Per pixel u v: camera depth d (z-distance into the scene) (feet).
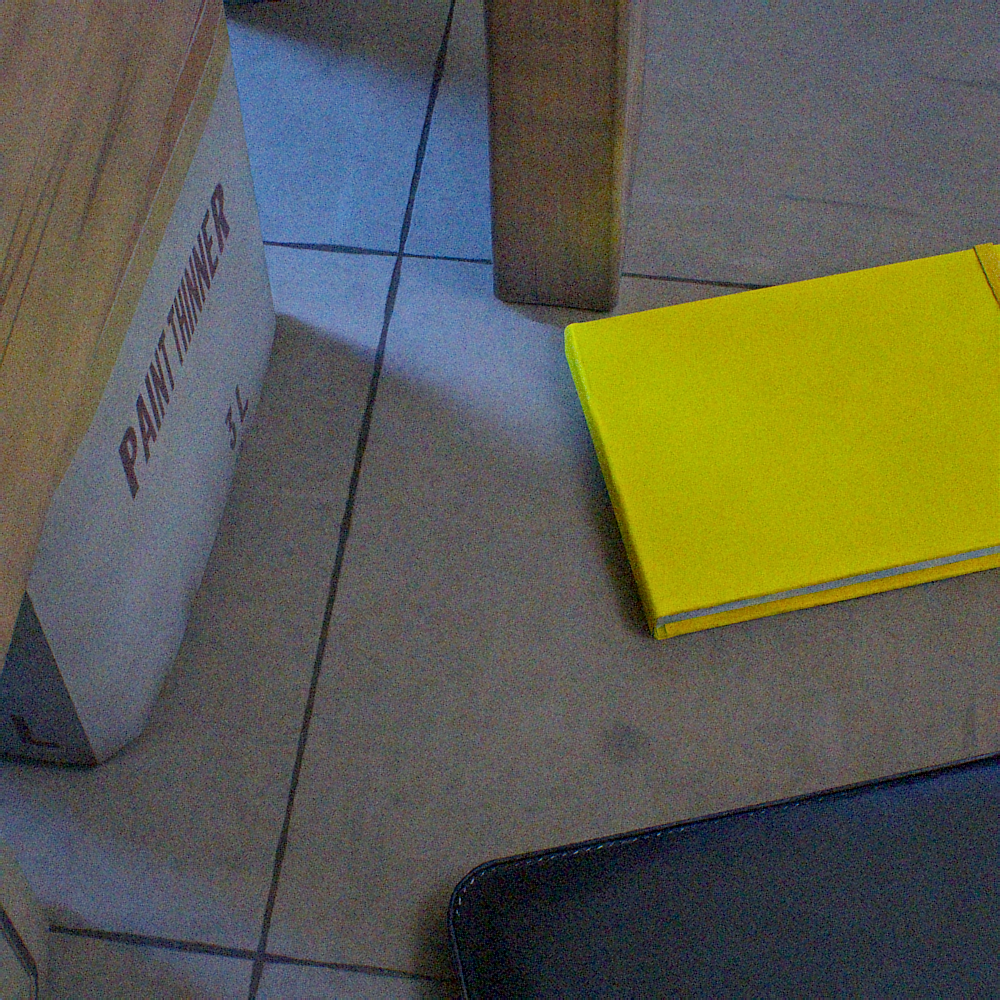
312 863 1.766
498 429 2.004
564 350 2.053
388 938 1.728
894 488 1.903
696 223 2.137
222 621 1.896
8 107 0.611
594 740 1.823
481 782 1.804
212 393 1.834
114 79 0.716
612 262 2.008
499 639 1.880
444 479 1.974
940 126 2.205
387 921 1.736
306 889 1.753
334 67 2.269
